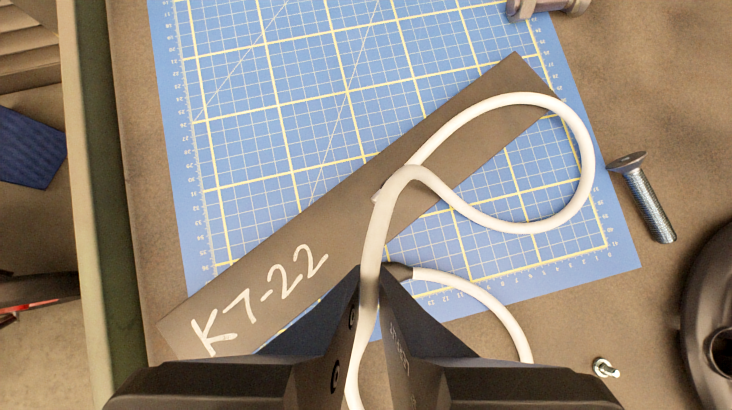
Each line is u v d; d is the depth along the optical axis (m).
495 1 0.228
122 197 0.191
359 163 0.203
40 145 0.938
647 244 0.206
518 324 0.194
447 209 0.200
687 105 0.225
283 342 0.072
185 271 0.187
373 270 0.111
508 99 0.195
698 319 0.182
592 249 0.201
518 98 0.196
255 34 0.214
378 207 0.116
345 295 0.096
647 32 0.234
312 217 0.185
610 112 0.221
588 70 0.226
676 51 0.232
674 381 0.193
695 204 0.213
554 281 0.196
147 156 0.200
